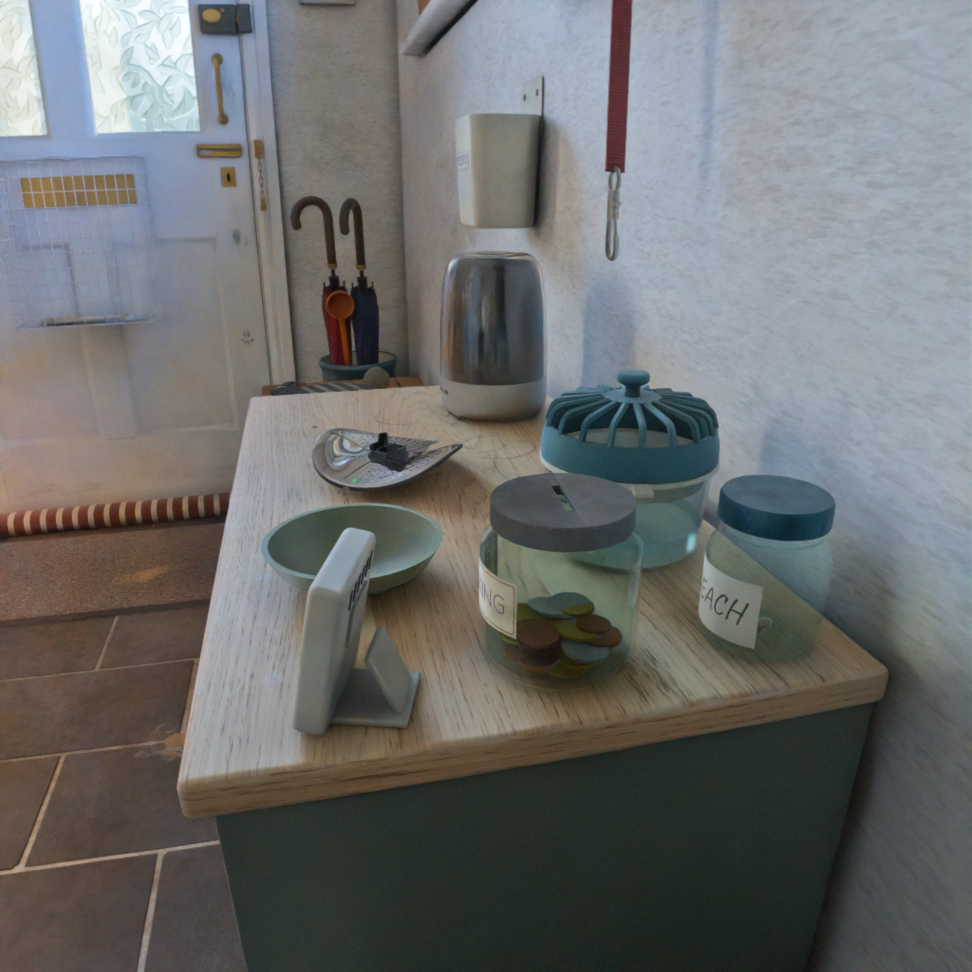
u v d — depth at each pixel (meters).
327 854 0.361
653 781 0.393
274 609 0.458
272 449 0.743
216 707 0.370
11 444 2.186
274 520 0.582
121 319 2.023
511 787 0.372
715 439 0.488
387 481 0.614
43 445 2.205
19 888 1.045
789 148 0.474
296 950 0.379
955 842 0.386
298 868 0.360
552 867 0.399
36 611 1.762
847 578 0.459
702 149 0.576
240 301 2.193
